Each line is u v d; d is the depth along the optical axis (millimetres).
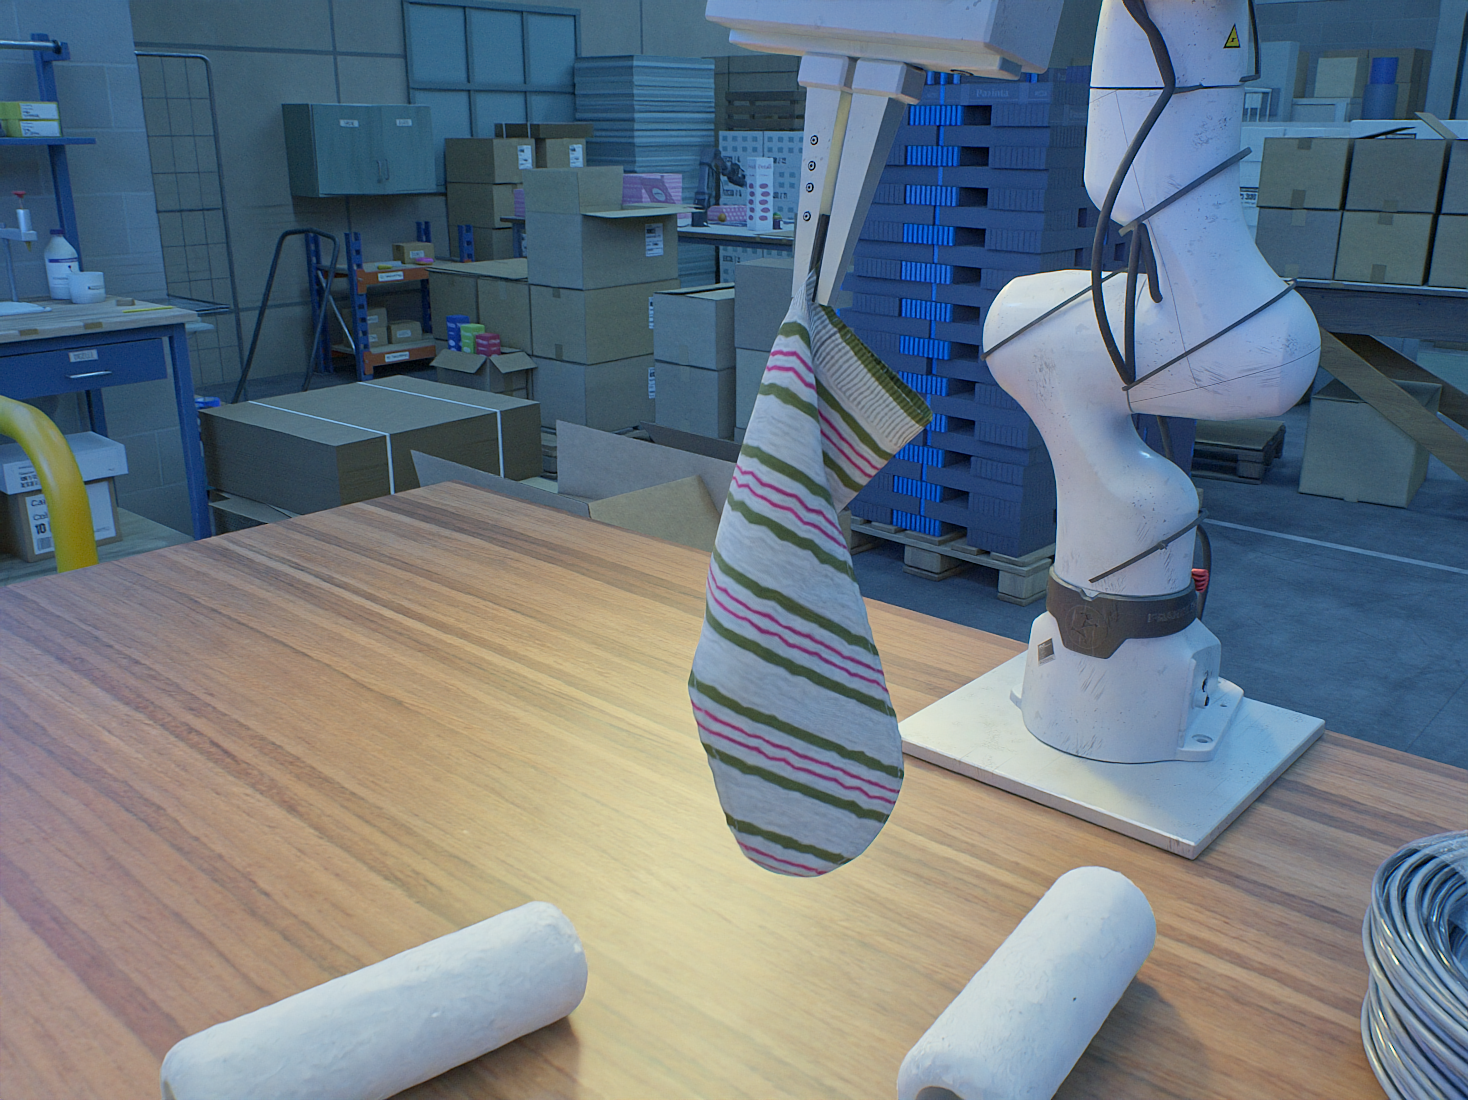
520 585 1516
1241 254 955
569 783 1063
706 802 1034
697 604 1458
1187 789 1026
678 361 5045
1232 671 3561
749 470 501
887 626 1396
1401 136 8798
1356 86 11459
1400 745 3140
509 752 1115
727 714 506
